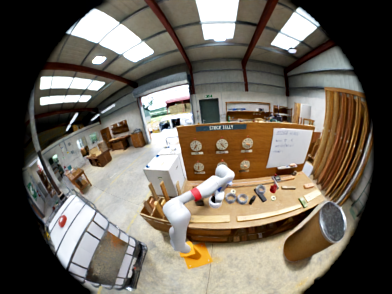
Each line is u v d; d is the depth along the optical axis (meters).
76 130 3.731
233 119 4.528
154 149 4.970
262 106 3.990
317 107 1.627
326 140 1.072
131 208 1.780
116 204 1.829
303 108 2.080
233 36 1.718
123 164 3.834
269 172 1.065
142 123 5.221
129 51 1.809
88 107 4.469
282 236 0.828
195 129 0.970
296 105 2.351
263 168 1.053
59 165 2.949
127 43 1.387
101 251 0.303
